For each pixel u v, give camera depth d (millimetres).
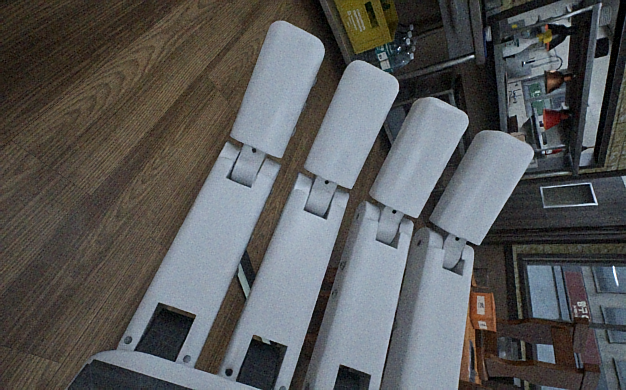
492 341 1564
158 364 51
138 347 59
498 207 82
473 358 1364
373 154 2521
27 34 703
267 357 68
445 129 76
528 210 3724
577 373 1274
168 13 1014
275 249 72
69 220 745
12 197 662
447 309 79
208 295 65
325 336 73
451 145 77
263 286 69
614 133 2344
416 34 2105
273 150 76
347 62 1874
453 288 81
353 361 69
